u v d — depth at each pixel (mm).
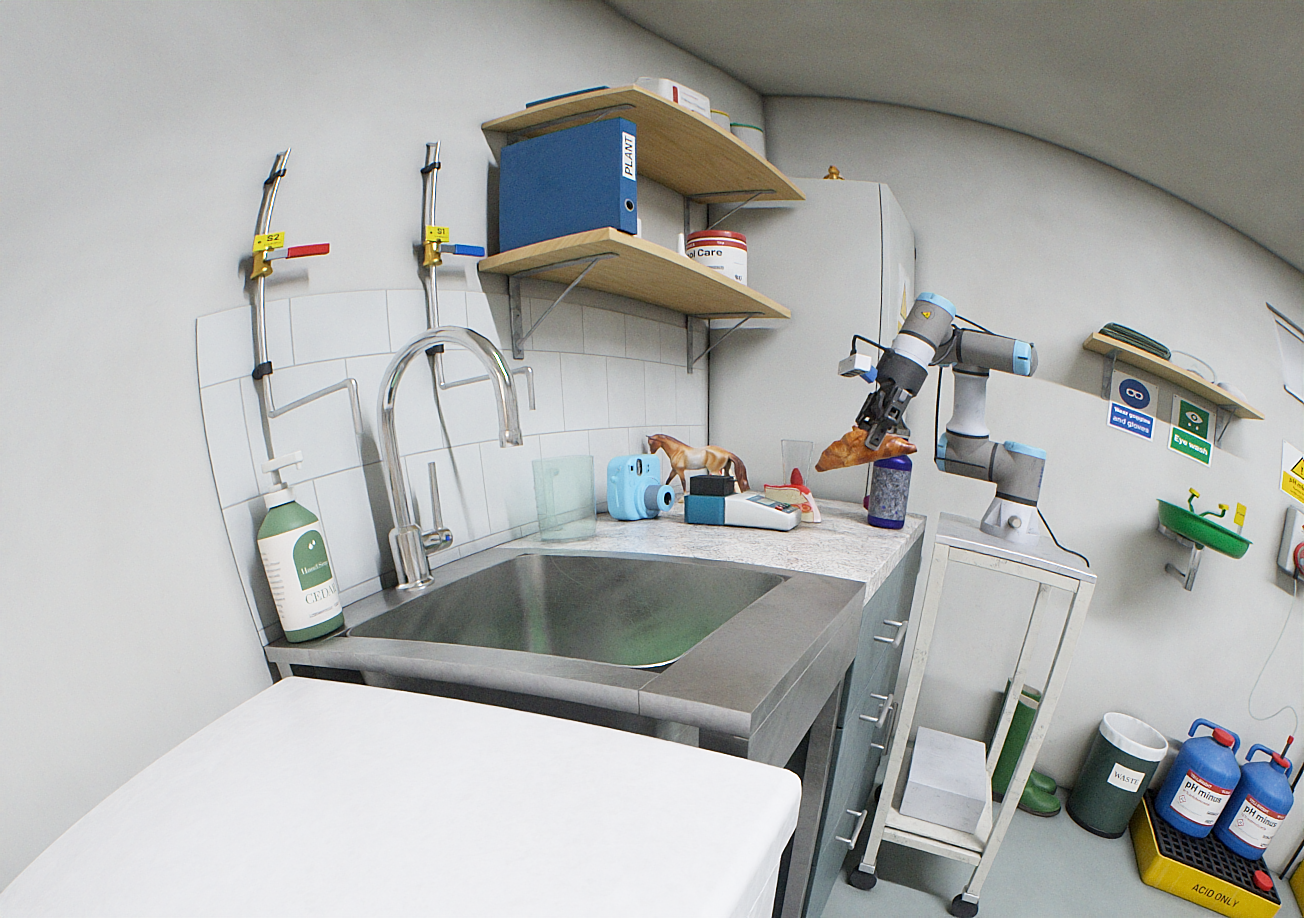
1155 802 1602
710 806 331
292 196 182
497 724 408
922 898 1503
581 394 819
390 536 604
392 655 481
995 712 1861
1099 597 1429
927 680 1908
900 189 723
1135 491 1151
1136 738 1606
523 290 591
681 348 989
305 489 507
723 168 517
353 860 305
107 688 404
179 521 397
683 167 519
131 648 413
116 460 292
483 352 413
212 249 176
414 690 553
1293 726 1271
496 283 545
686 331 972
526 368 524
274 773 378
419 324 496
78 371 167
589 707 475
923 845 1354
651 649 782
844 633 589
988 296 936
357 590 639
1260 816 1326
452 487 695
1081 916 1449
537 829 318
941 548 898
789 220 738
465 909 276
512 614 784
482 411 668
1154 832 1538
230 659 525
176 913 278
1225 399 680
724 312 909
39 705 339
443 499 692
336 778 367
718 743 404
